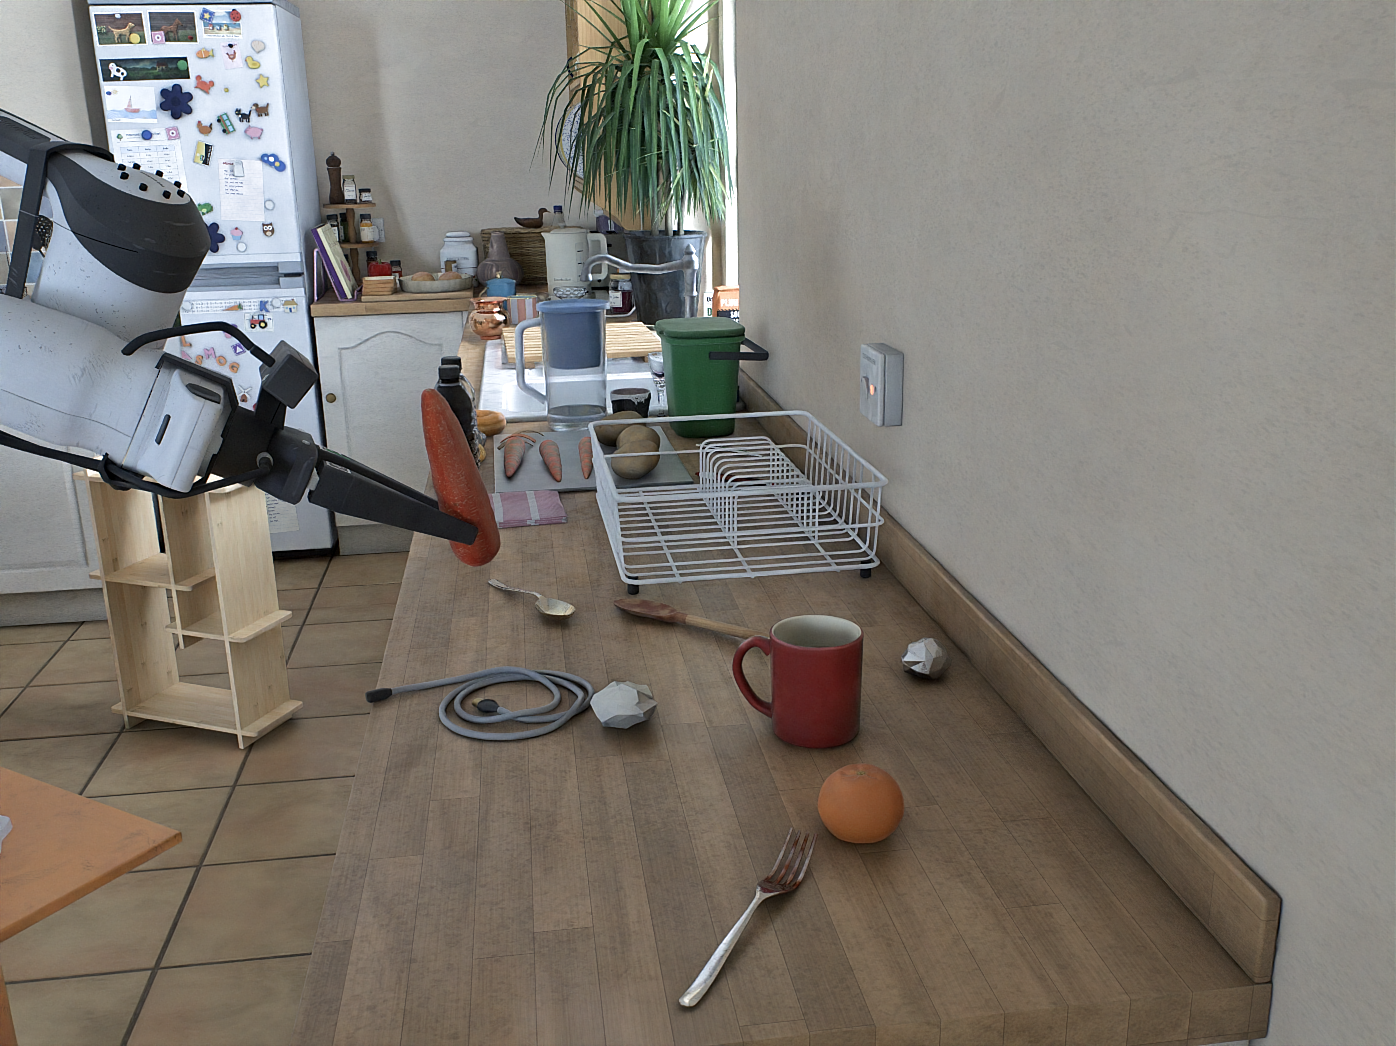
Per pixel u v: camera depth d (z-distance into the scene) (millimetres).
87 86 4128
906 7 1407
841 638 1148
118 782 2991
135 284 908
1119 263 945
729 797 1034
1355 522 692
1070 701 1053
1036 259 1096
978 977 808
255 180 4138
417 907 895
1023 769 1069
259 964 2315
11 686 3540
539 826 997
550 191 4849
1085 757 1023
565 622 1416
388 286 4316
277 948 2359
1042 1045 786
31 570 3896
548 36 4692
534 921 876
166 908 2491
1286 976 784
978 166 1219
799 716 1102
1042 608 1128
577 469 2041
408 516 954
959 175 1272
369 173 4744
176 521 3055
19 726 3292
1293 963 775
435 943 854
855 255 1680
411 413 4440
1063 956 826
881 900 891
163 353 901
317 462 983
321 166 4715
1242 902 802
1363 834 701
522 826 997
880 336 1586
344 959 839
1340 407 699
